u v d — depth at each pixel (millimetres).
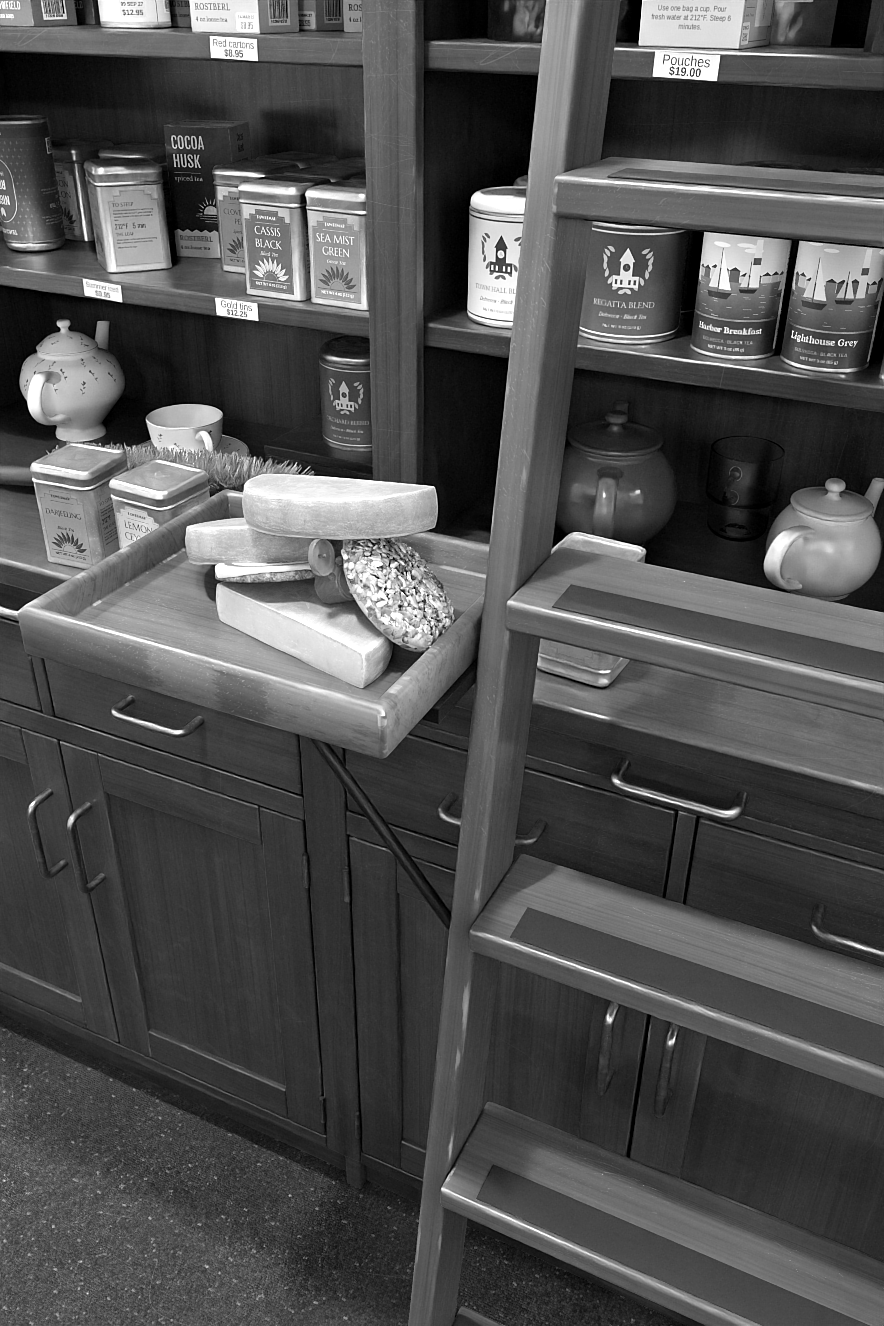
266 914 1283
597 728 925
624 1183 907
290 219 1074
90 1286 1379
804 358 930
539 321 667
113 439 1461
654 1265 848
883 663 651
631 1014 1093
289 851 1203
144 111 1378
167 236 1218
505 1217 881
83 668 748
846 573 1061
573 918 818
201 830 1264
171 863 1317
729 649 665
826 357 921
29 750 1324
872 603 1095
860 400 910
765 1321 813
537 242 653
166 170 1306
